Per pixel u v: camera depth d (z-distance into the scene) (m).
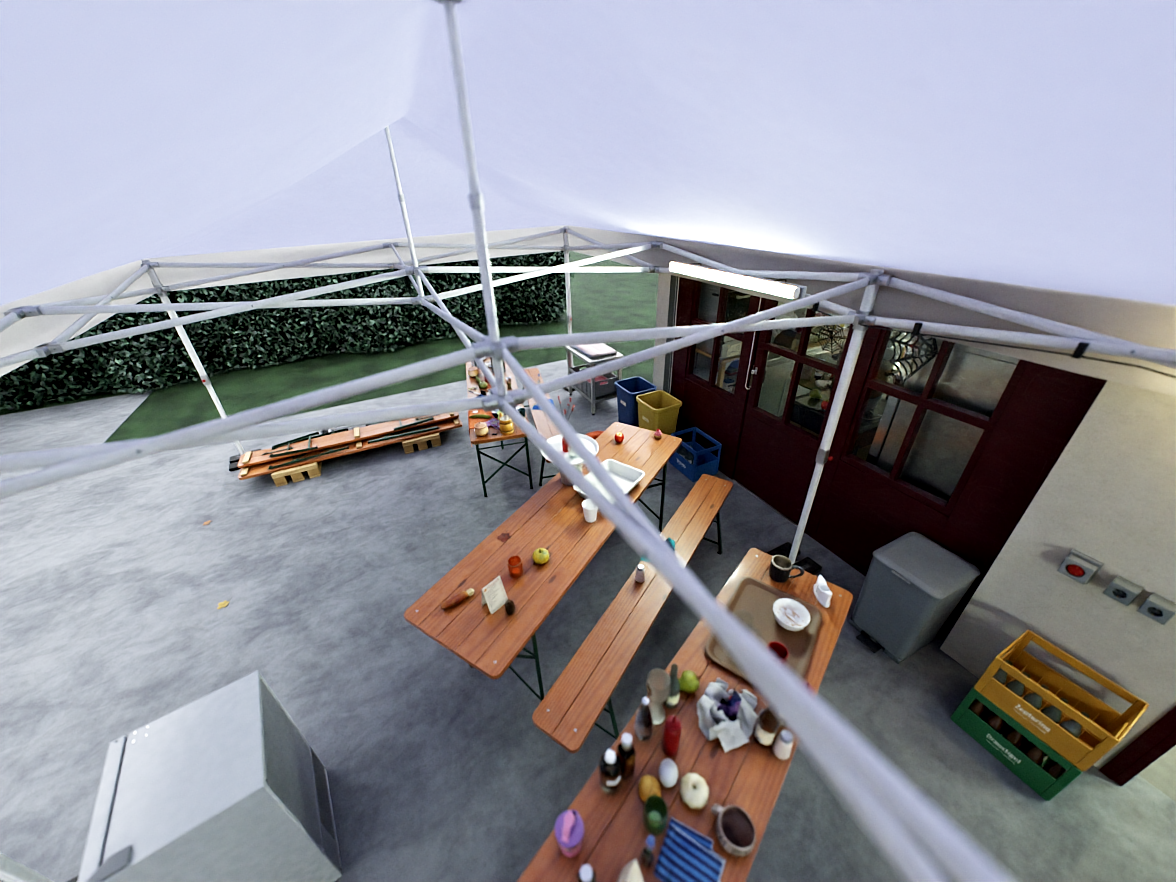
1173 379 1.463
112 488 4.407
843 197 1.163
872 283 2.159
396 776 2.142
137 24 0.265
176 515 3.989
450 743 2.261
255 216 3.266
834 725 0.462
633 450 3.241
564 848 1.250
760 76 0.716
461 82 1.106
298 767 1.793
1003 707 2.024
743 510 3.759
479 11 1.071
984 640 2.375
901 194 0.985
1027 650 2.205
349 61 1.014
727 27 0.627
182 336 4.036
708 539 3.346
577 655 2.162
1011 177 0.733
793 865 1.813
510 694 2.468
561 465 1.078
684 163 1.369
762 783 1.433
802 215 1.460
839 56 0.591
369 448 4.611
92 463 1.112
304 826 1.620
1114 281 1.211
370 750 2.247
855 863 1.812
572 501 2.746
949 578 2.303
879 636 2.594
